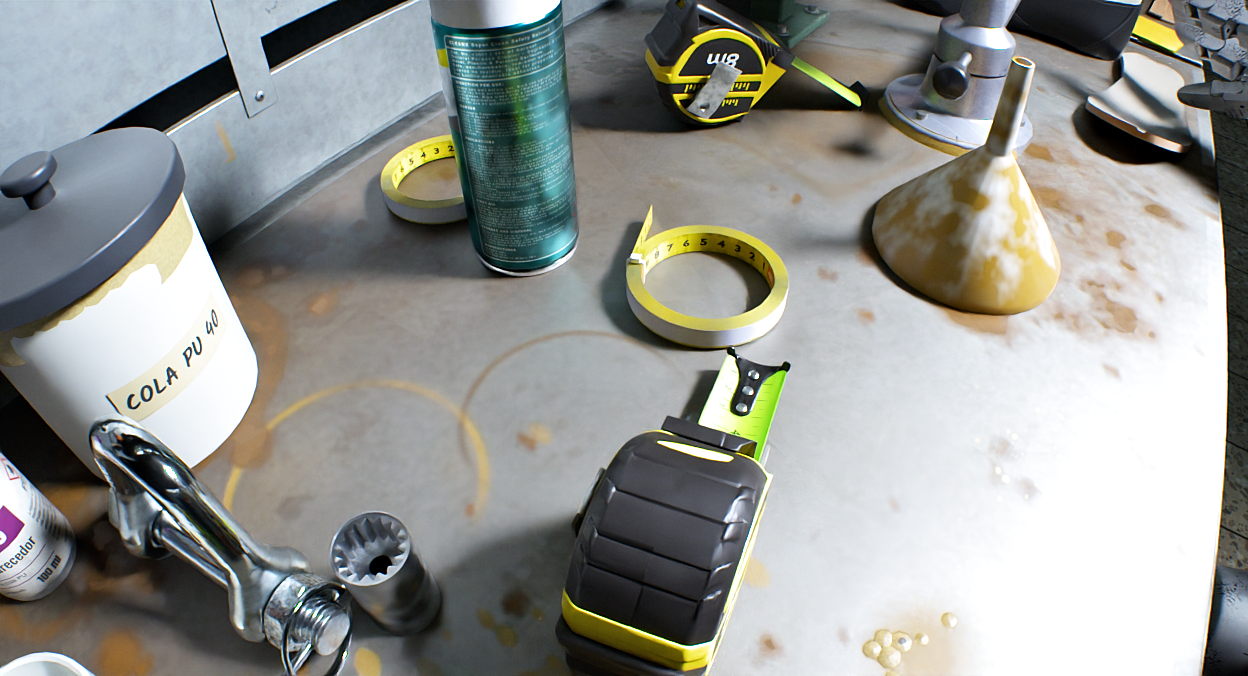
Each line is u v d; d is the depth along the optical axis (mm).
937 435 321
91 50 310
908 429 324
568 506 304
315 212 458
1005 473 304
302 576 250
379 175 484
